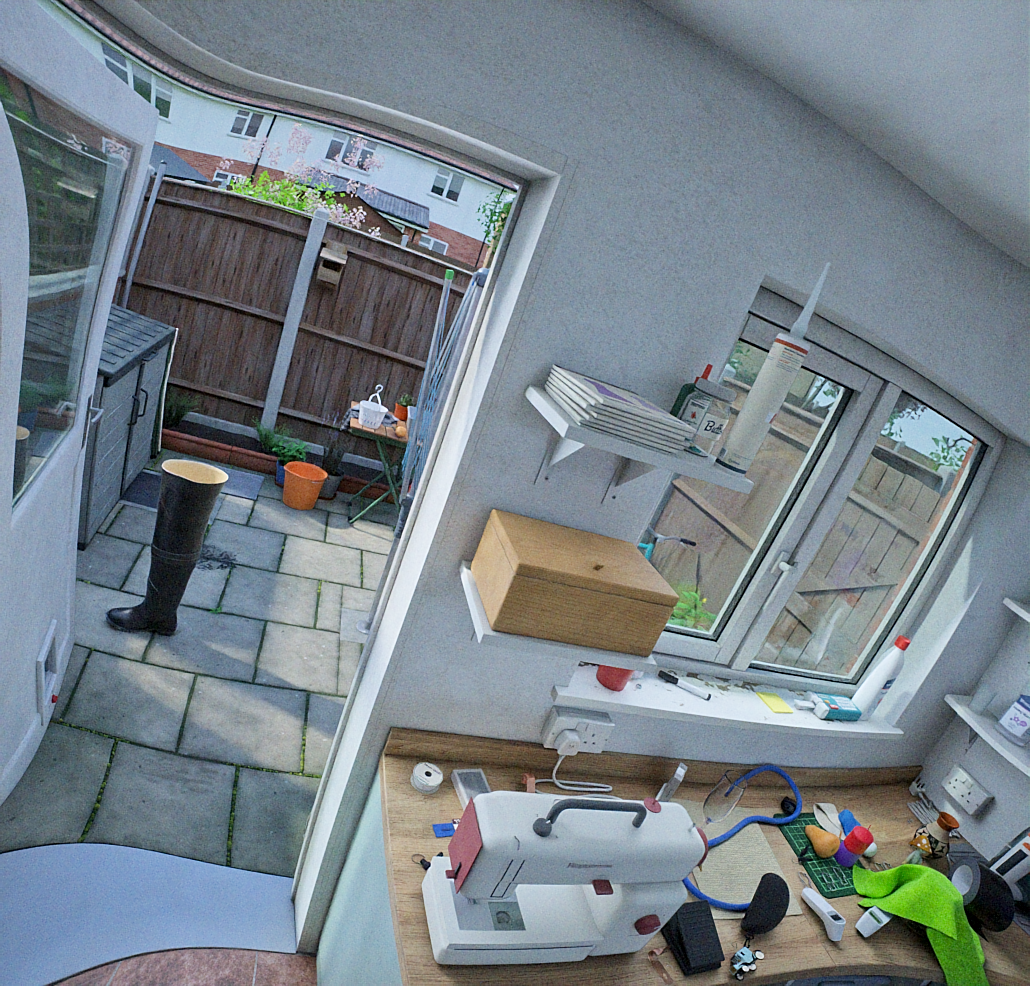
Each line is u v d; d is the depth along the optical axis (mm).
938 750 1863
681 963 1016
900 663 1647
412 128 933
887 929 1243
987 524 1589
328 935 1449
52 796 1679
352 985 1145
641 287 1012
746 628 1613
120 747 1969
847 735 1633
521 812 894
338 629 3111
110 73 1305
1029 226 1014
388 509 4653
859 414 1408
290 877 1832
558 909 985
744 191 980
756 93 907
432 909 944
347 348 4648
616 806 914
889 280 1109
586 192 929
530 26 799
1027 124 793
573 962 975
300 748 2349
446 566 1151
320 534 3925
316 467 4249
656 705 1412
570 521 1172
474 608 1012
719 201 979
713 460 1003
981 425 1509
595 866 893
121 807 1751
